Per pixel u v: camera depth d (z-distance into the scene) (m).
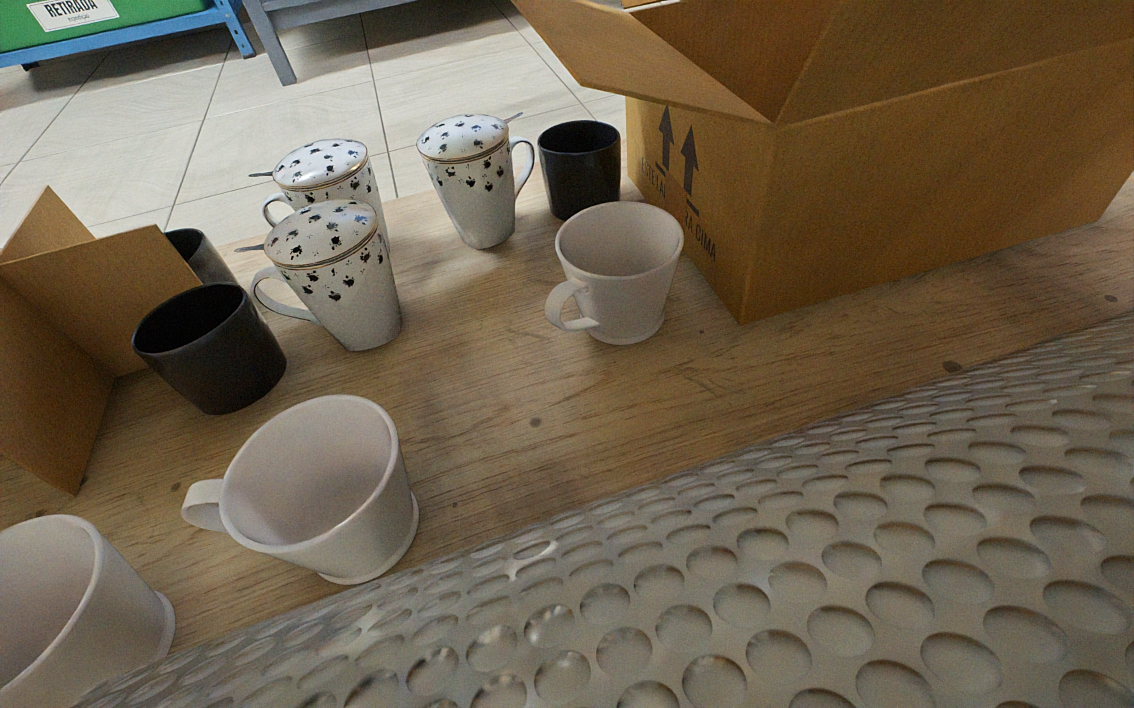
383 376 0.464
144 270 0.443
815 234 0.409
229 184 1.168
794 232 0.401
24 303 0.424
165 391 0.480
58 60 1.958
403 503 0.330
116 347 0.480
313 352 0.494
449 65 1.515
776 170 0.357
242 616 0.338
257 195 1.122
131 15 1.612
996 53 0.333
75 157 1.356
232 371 0.429
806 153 0.354
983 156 0.402
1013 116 0.383
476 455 0.400
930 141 0.377
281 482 0.344
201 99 1.542
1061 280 0.456
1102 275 0.455
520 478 0.383
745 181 0.385
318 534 0.359
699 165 0.449
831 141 0.353
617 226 0.467
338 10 1.484
